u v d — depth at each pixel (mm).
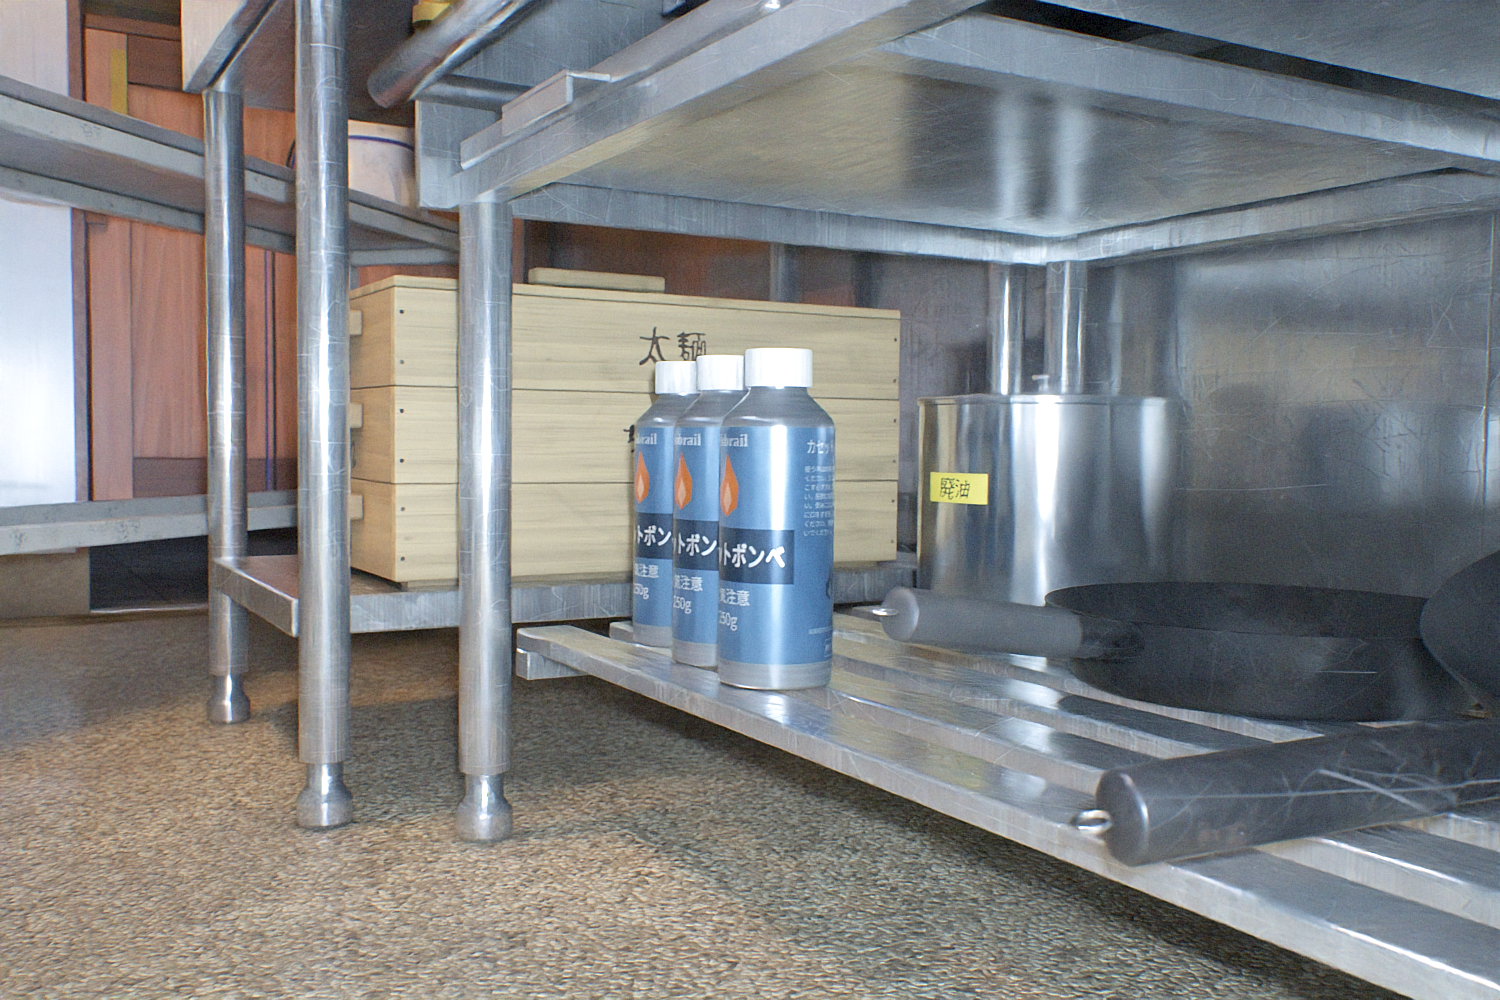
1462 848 496
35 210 2121
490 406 969
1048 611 695
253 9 1095
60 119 1310
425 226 1968
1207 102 672
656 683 817
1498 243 979
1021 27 611
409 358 1090
